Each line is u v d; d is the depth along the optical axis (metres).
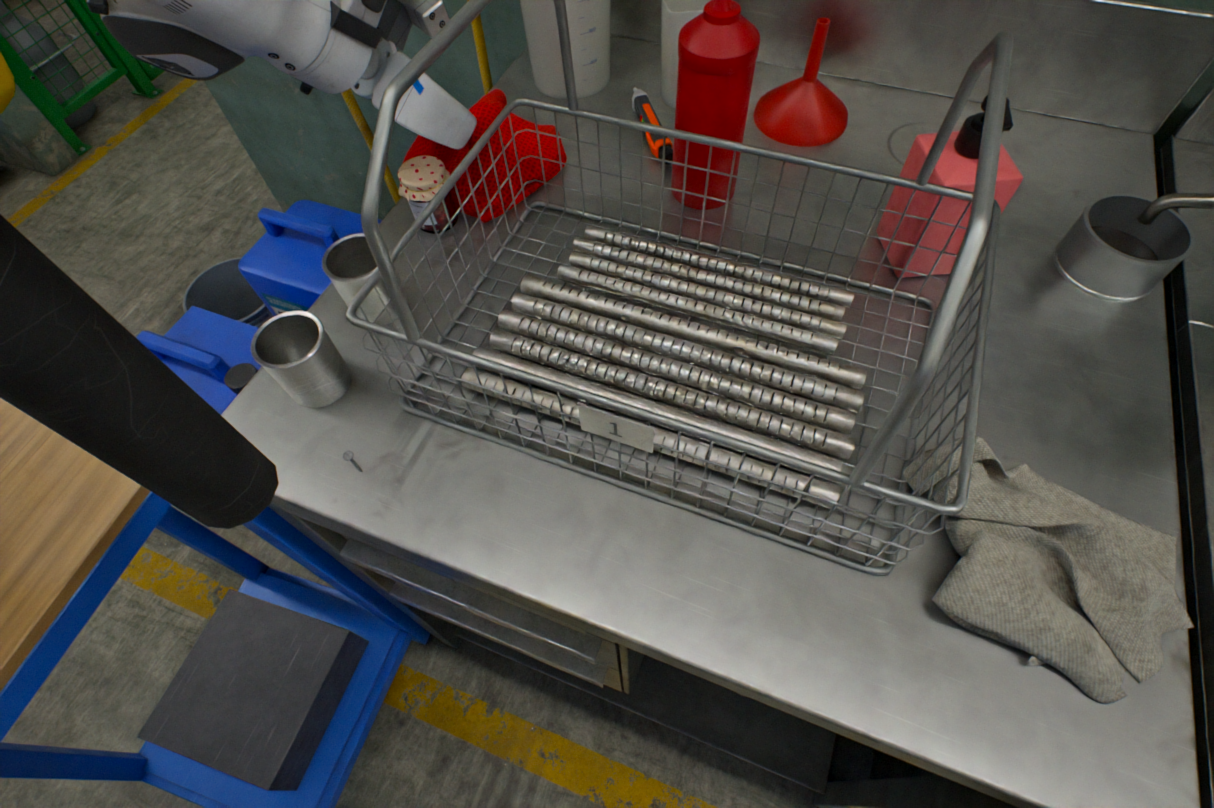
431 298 0.695
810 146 0.810
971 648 0.488
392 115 0.384
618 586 0.521
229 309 1.720
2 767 0.880
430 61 0.401
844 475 0.416
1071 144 0.796
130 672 1.357
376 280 0.524
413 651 1.361
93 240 2.072
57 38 2.756
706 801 1.200
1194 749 0.448
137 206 2.154
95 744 1.285
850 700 0.471
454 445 0.596
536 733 1.270
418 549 0.544
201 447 0.185
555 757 1.247
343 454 0.557
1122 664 0.462
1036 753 0.450
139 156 2.299
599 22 0.953
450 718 1.290
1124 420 0.588
